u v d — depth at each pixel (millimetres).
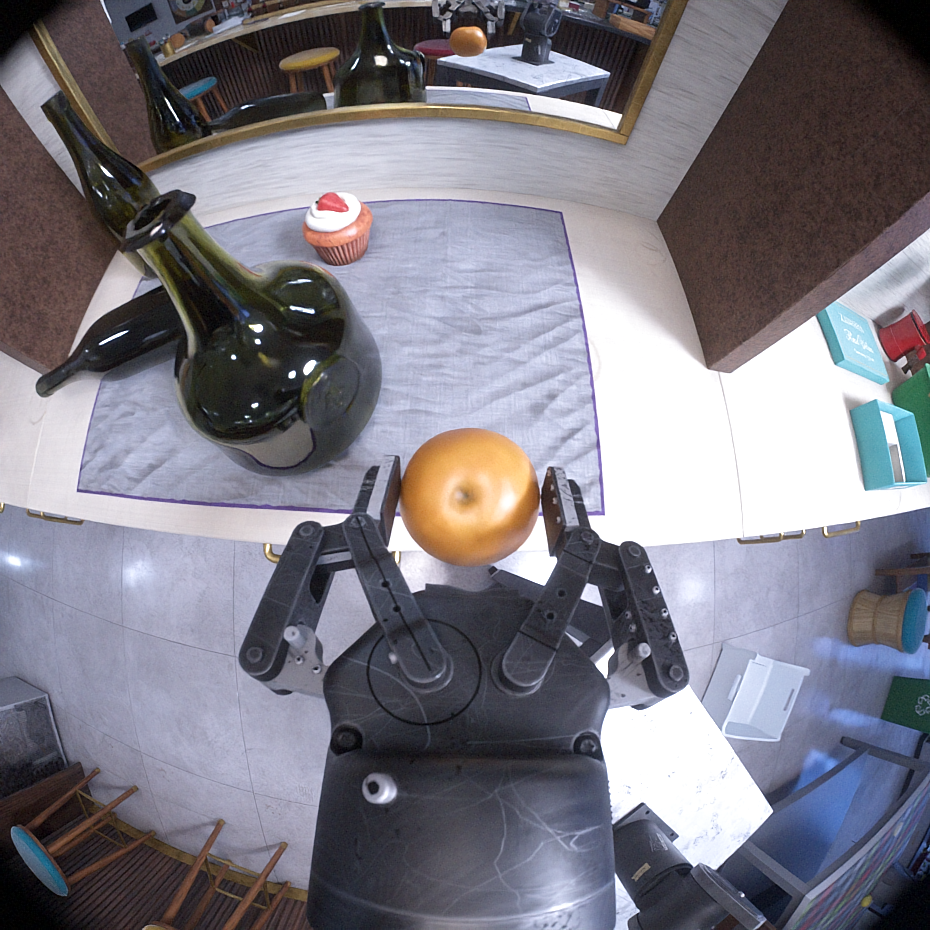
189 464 282
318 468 291
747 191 223
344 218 281
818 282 176
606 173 338
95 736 782
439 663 82
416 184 374
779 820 675
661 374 336
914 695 794
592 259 366
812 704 1023
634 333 345
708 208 288
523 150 320
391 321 326
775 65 110
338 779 54
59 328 271
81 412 284
